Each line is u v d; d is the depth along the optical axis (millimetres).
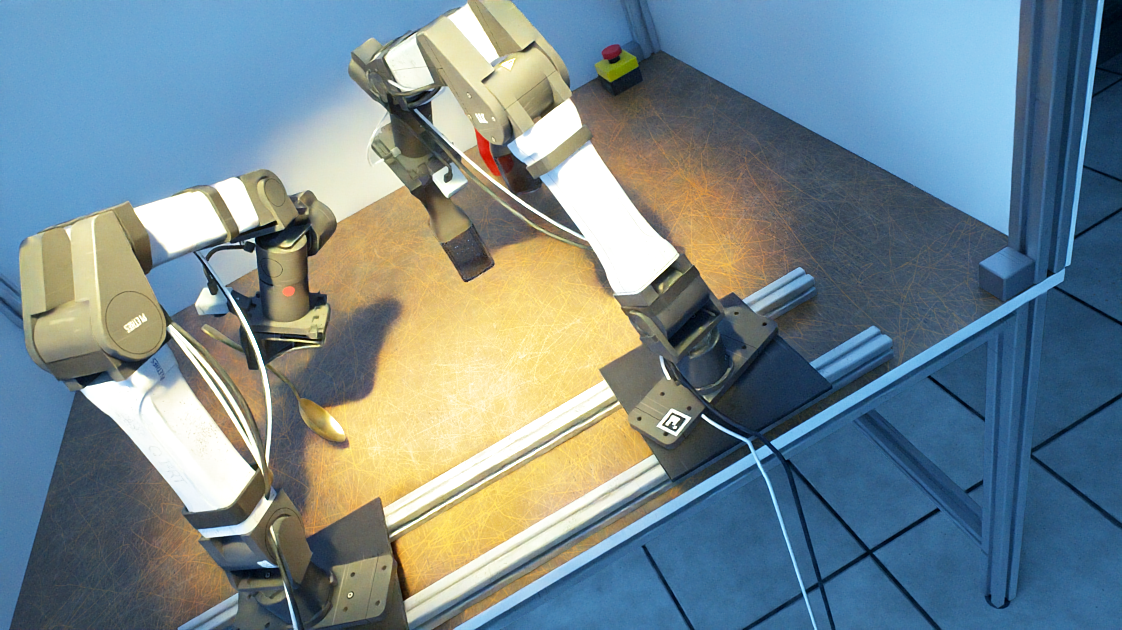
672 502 773
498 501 856
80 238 588
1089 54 627
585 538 774
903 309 832
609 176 712
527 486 855
